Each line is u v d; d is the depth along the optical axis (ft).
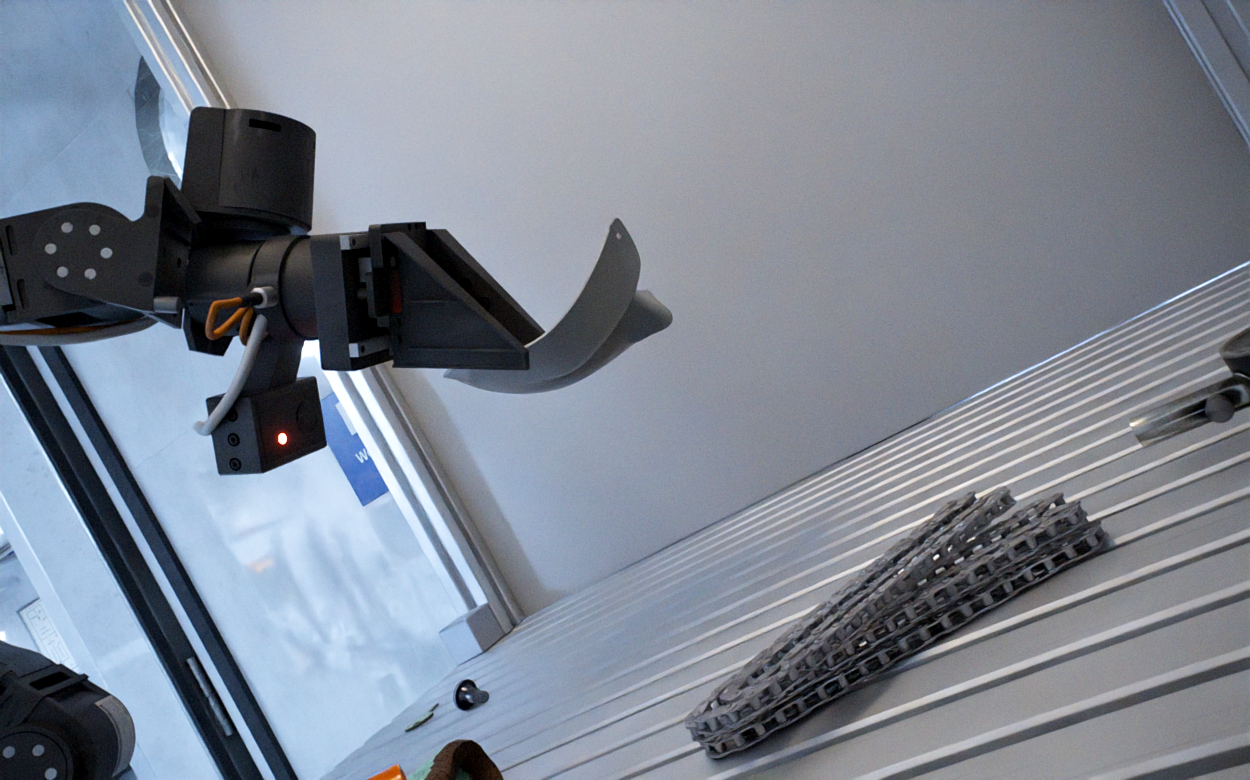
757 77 2.786
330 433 4.014
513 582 3.378
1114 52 2.470
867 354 2.810
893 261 2.741
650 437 3.098
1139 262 2.530
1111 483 1.395
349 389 3.334
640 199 2.972
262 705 4.424
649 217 2.972
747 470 3.001
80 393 4.449
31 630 18.446
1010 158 2.592
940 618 1.163
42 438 4.474
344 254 1.804
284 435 2.052
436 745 2.222
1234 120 2.369
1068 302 2.603
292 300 1.924
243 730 4.492
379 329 1.920
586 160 3.013
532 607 3.368
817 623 1.213
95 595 4.520
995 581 1.179
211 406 1.997
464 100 3.125
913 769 0.925
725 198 2.878
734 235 2.888
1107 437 1.618
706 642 1.737
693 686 1.548
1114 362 2.156
